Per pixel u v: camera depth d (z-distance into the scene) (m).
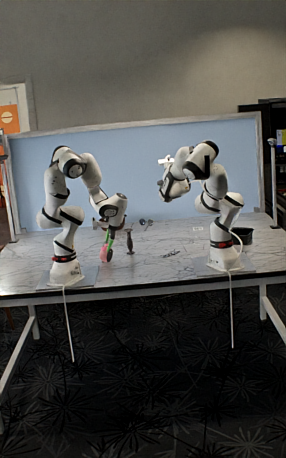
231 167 3.799
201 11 4.745
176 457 2.594
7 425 2.972
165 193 2.760
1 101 9.341
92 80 4.883
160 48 4.824
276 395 3.053
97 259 3.081
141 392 3.236
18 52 4.794
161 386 3.285
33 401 3.217
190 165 2.404
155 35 4.792
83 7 4.708
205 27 4.784
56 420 2.999
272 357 3.503
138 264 2.928
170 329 4.086
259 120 3.678
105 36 4.782
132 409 3.059
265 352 3.582
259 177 3.781
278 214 4.620
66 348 3.909
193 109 4.977
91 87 4.899
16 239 3.649
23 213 3.852
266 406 2.955
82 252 3.247
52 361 3.723
